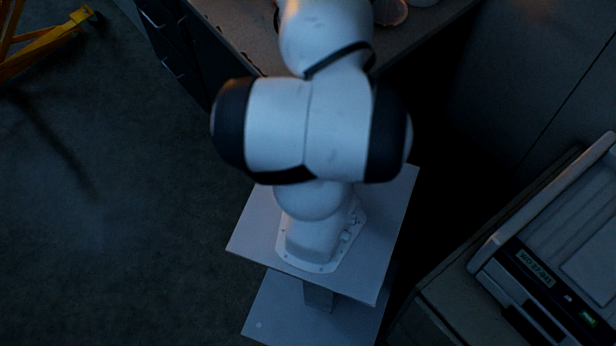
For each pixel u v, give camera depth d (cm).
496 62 158.5
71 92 242.9
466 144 177.2
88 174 225.2
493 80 164.4
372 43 136.3
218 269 206.7
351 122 55.7
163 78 245.1
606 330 107.0
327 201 65.7
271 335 194.6
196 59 186.5
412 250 190.5
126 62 249.4
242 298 201.8
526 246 114.8
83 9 250.6
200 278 205.4
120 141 231.6
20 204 220.0
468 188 192.4
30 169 226.8
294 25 58.5
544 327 113.6
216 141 58.8
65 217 217.2
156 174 224.5
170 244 211.4
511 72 156.0
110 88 243.4
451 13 139.9
